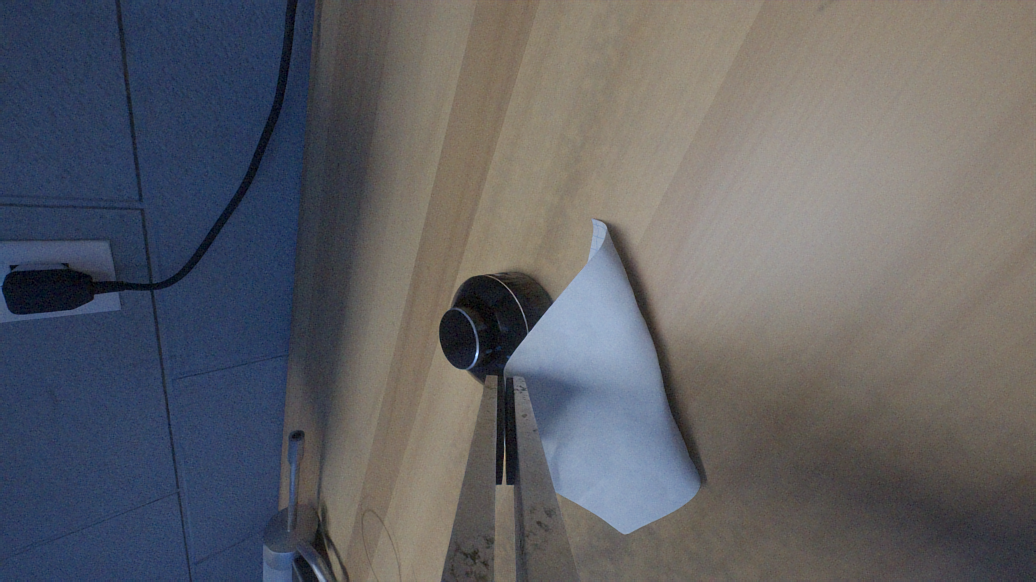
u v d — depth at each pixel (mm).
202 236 338
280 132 336
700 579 120
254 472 537
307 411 426
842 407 91
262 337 432
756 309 102
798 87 91
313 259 360
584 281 116
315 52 308
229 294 381
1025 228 69
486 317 141
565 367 119
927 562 82
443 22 186
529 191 156
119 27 242
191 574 560
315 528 424
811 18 88
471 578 50
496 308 139
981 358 74
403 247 235
